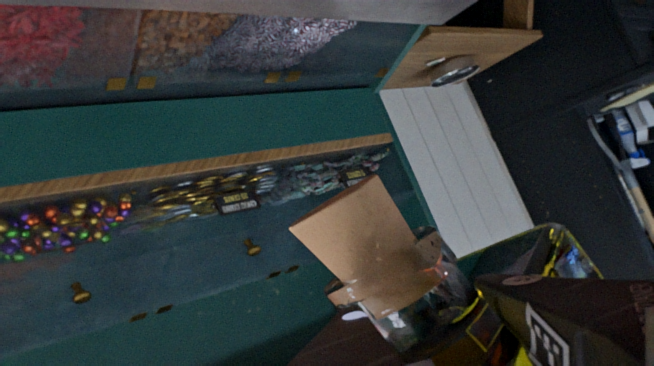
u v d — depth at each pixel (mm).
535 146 1628
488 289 125
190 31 984
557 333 96
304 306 1126
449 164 1566
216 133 884
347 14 503
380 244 134
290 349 1075
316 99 1032
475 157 1643
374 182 138
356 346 99
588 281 108
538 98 1593
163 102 852
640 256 1464
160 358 936
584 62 1476
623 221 1481
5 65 840
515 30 1352
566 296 102
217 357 991
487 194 1612
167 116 847
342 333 110
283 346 1069
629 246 1481
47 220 764
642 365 73
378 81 1108
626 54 1392
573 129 1535
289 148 955
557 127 1568
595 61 1454
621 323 82
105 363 886
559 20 1503
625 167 1473
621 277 1512
